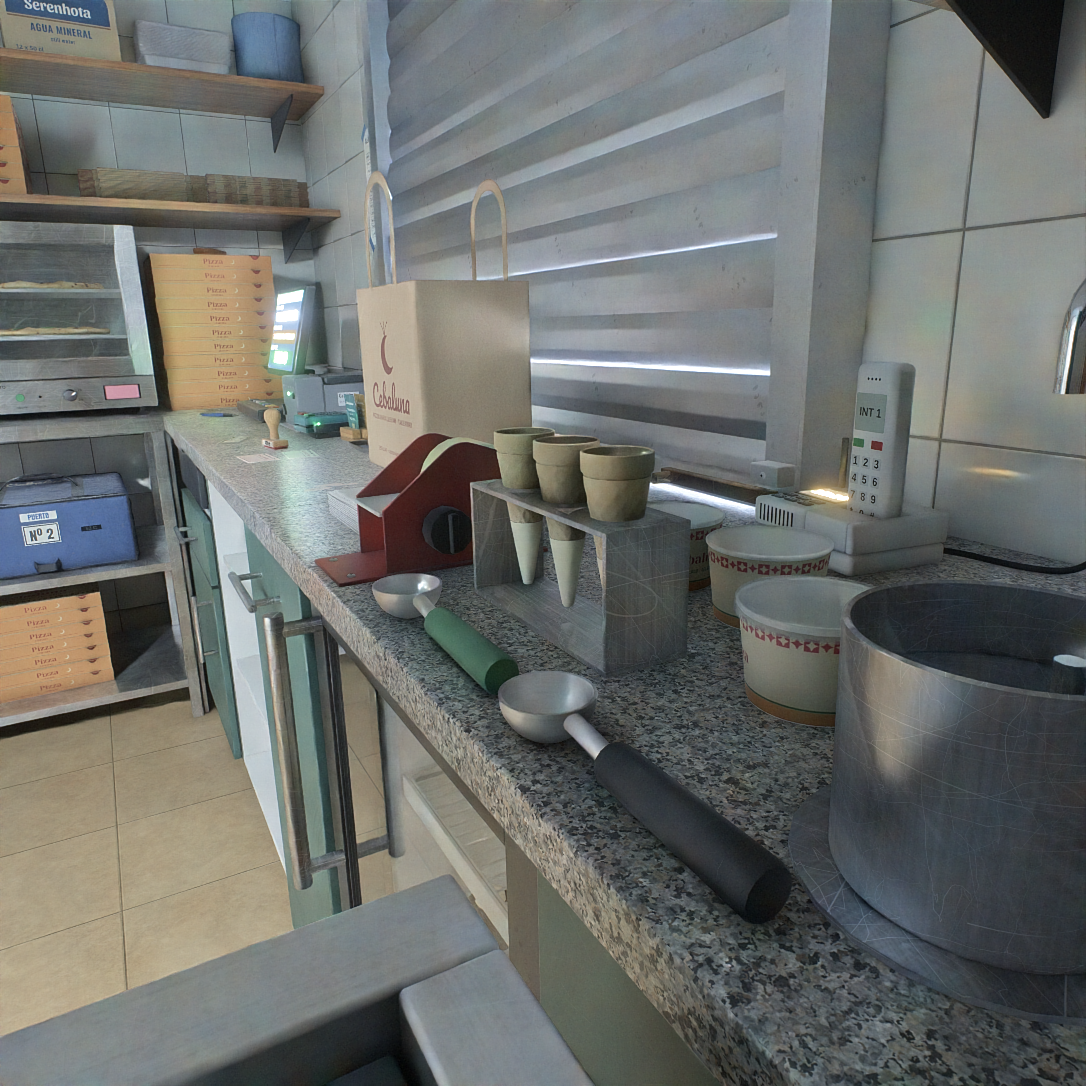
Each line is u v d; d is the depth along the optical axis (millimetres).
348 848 946
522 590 661
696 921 296
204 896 1656
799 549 617
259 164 2698
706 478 976
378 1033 252
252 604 998
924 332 812
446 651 524
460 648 502
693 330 1021
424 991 249
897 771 274
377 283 2274
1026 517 748
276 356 2146
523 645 557
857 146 808
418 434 1125
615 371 1179
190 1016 242
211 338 2349
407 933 273
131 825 1902
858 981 268
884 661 272
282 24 2399
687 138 994
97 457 2656
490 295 1114
